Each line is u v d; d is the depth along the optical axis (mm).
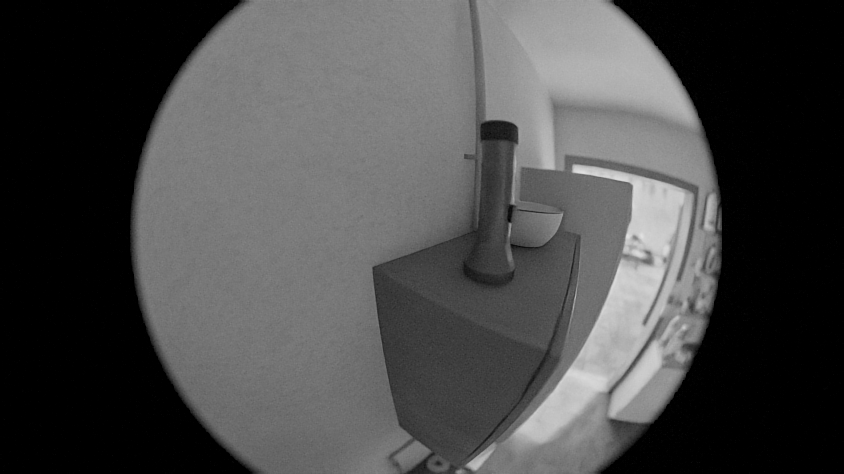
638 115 670
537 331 137
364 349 271
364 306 259
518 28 436
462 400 189
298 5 82
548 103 965
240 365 125
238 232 129
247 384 128
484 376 159
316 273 200
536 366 121
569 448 615
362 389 280
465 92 326
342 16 127
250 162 126
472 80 335
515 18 380
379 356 298
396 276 234
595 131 981
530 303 176
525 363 128
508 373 140
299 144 158
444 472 688
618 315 2092
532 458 665
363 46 166
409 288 210
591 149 1045
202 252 100
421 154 281
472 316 164
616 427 540
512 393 139
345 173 204
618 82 489
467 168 376
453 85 298
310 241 189
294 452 158
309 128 160
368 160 221
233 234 125
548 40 449
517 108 539
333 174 194
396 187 261
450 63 279
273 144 138
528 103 629
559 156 1238
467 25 284
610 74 468
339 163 196
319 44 129
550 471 472
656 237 3541
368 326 270
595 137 995
